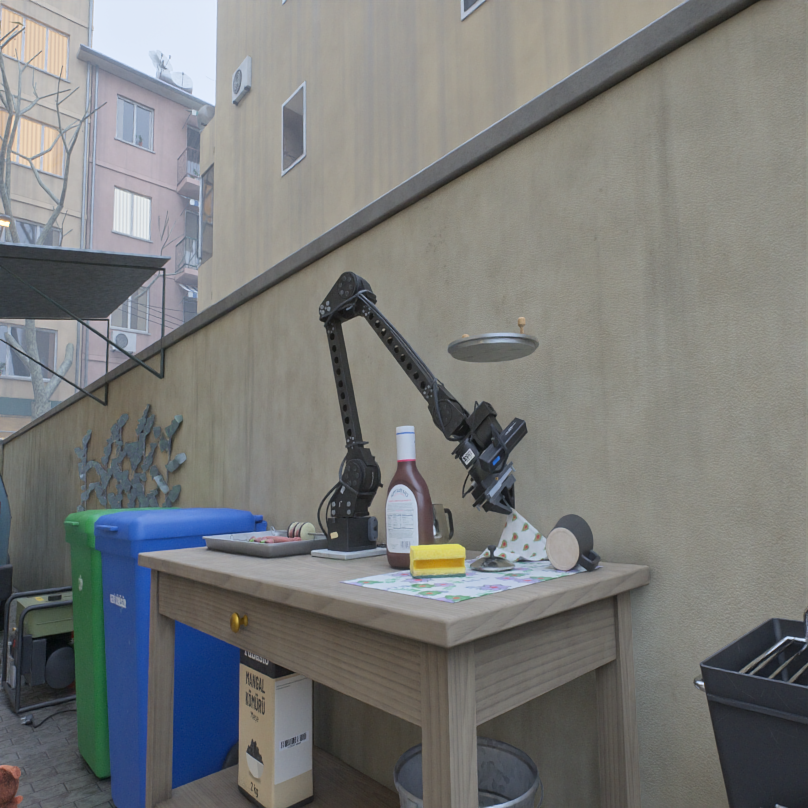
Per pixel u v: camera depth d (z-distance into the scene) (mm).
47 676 3235
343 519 1393
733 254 1047
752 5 1042
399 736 1670
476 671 795
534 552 1241
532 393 1370
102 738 2293
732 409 1035
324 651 971
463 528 1518
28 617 3168
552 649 928
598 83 1253
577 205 1301
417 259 1710
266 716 1508
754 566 997
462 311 1559
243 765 1594
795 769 561
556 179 1347
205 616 1353
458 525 1532
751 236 1025
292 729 1513
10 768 2036
